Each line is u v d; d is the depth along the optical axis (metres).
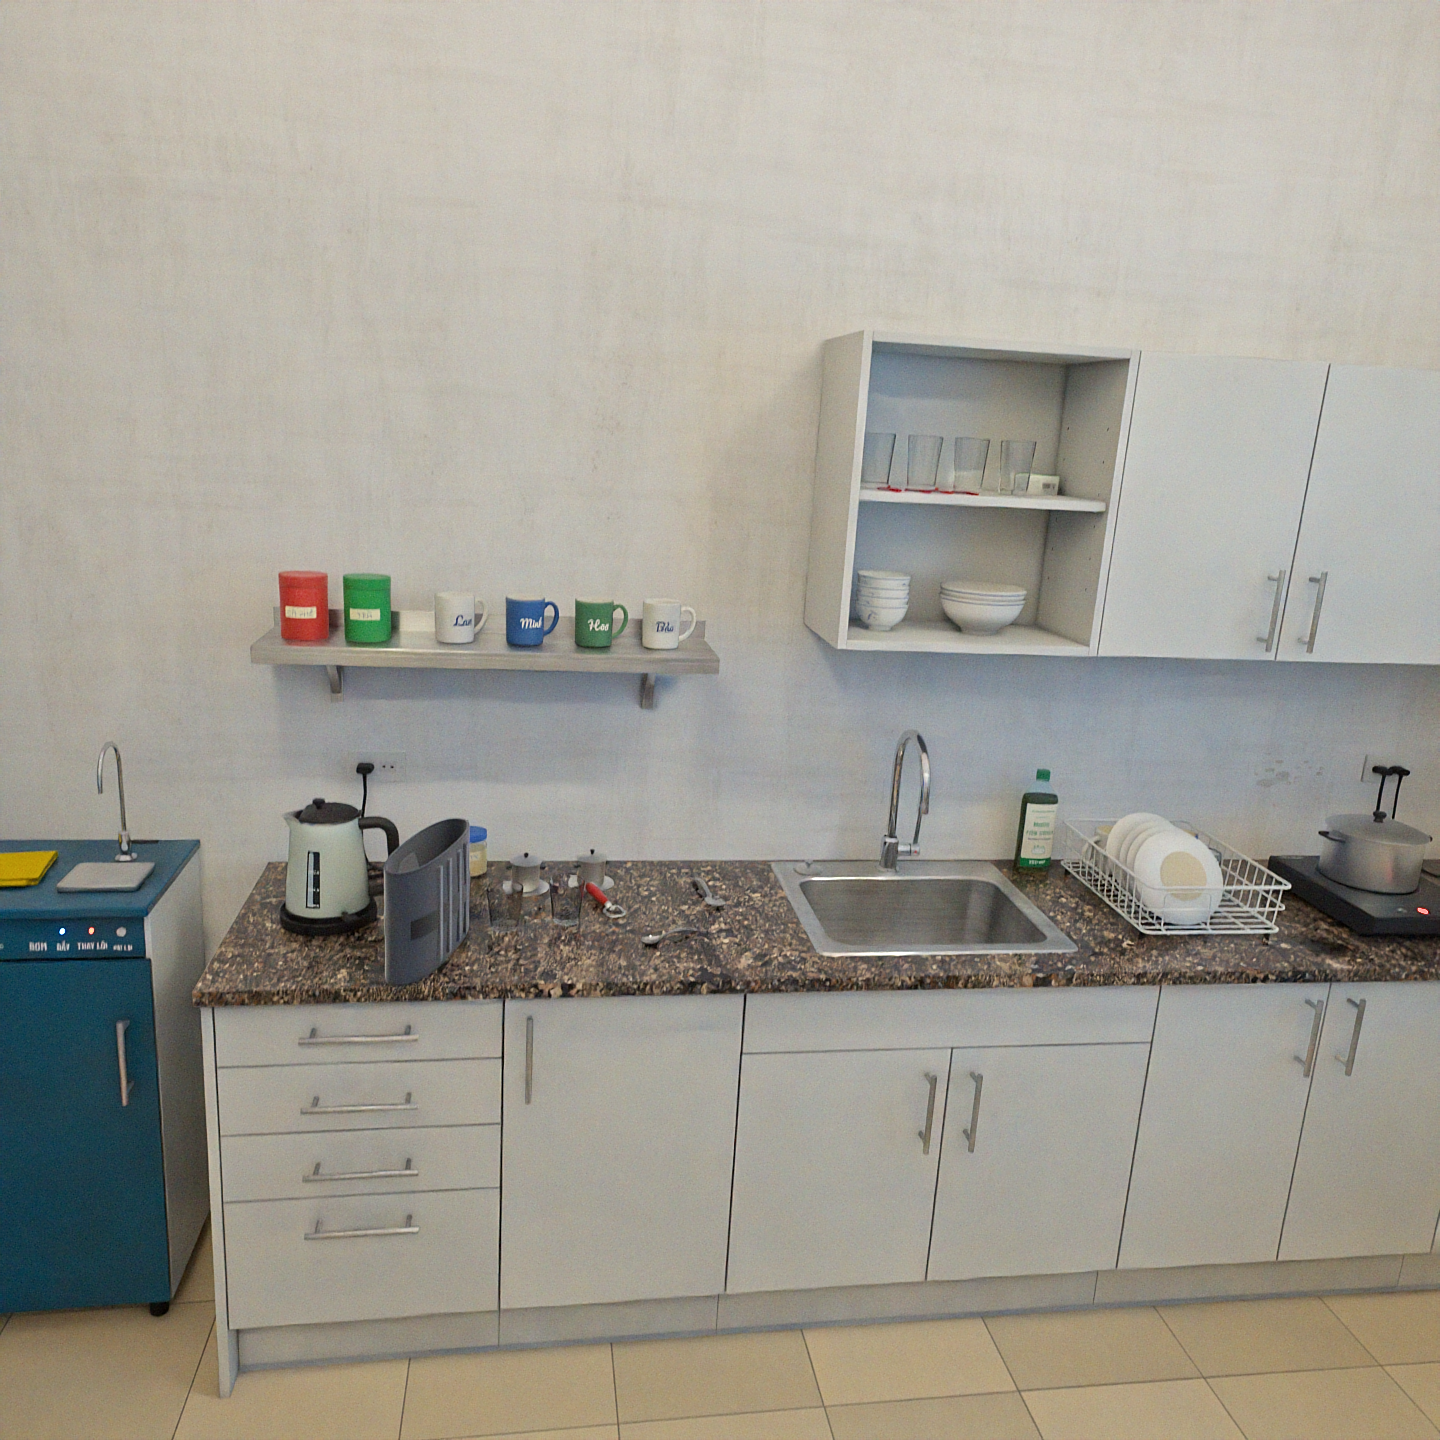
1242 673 2.806
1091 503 2.333
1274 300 2.584
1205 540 2.378
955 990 2.257
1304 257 2.570
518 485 2.432
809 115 2.339
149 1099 2.258
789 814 2.717
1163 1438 2.269
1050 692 2.741
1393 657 2.515
